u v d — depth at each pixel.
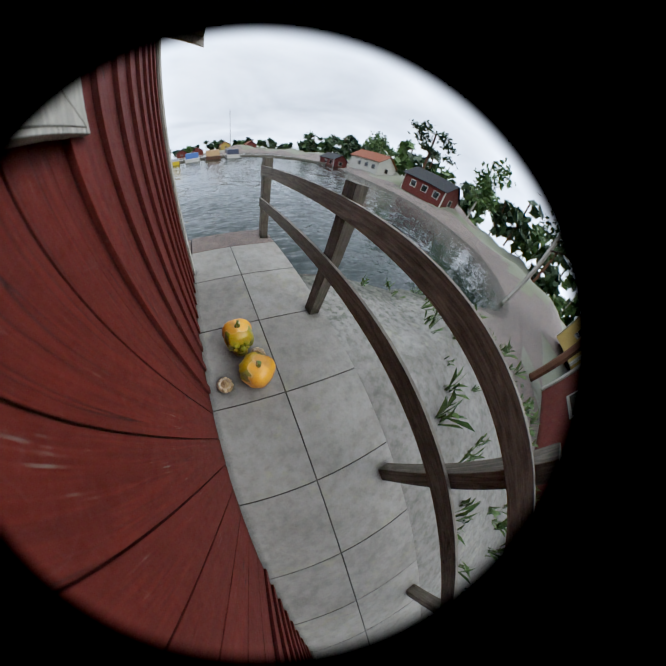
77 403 0.122
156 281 0.460
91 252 0.172
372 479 0.780
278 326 1.323
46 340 0.095
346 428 0.958
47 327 0.098
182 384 0.547
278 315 1.378
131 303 0.301
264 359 0.927
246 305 1.416
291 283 1.580
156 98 0.250
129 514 0.118
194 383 0.724
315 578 0.441
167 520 0.176
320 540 0.599
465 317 0.306
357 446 0.897
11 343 0.055
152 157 0.379
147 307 0.358
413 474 0.536
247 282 1.561
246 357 0.951
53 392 0.094
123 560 0.063
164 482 0.230
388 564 0.405
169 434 0.332
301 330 1.314
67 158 0.065
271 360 0.941
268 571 0.490
